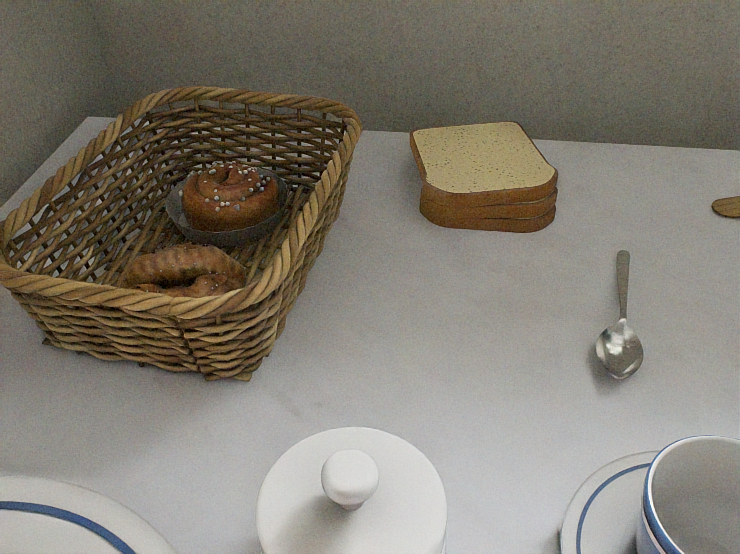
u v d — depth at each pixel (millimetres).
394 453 321
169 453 391
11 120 622
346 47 733
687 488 330
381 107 771
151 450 393
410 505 300
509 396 419
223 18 731
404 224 557
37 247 454
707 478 326
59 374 438
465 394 421
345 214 569
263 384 429
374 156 640
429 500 302
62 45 692
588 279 502
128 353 429
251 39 742
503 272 509
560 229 549
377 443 325
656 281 499
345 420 407
